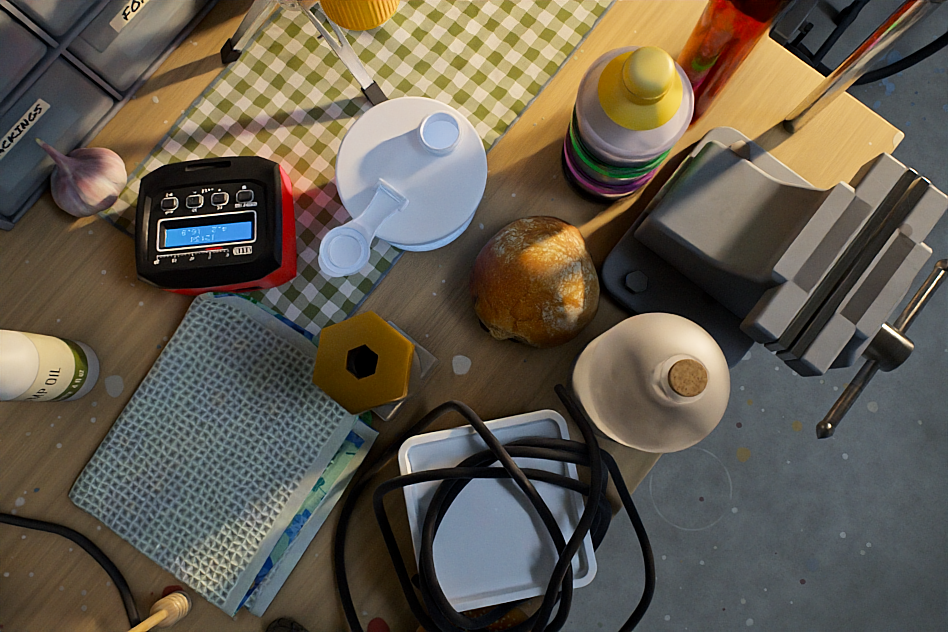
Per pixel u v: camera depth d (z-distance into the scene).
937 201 0.439
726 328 0.541
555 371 0.553
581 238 0.527
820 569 1.387
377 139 0.508
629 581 1.390
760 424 1.427
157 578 0.537
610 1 0.594
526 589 0.462
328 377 0.421
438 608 0.455
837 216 0.439
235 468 0.538
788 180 0.557
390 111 0.511
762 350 1.448
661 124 0.442
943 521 1.395
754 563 1.391
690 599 1.383
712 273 0.499
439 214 0.500
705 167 0.500
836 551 1.391
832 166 0.572
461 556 0.472
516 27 0.593
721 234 0.490
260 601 0.528
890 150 0.573
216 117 0.586
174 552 0.530
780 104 0.580
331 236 0.499
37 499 0.547
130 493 0.537
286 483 0.536
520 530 0.473
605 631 1.378
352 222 0.495
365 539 0.538
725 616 1.378
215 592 0.525
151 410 0.544
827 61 1.531
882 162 0.443
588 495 0.458
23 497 0.547
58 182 0.539
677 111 0.482
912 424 1.422
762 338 0.441
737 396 1.436
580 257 0.514
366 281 0.564
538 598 0.530
